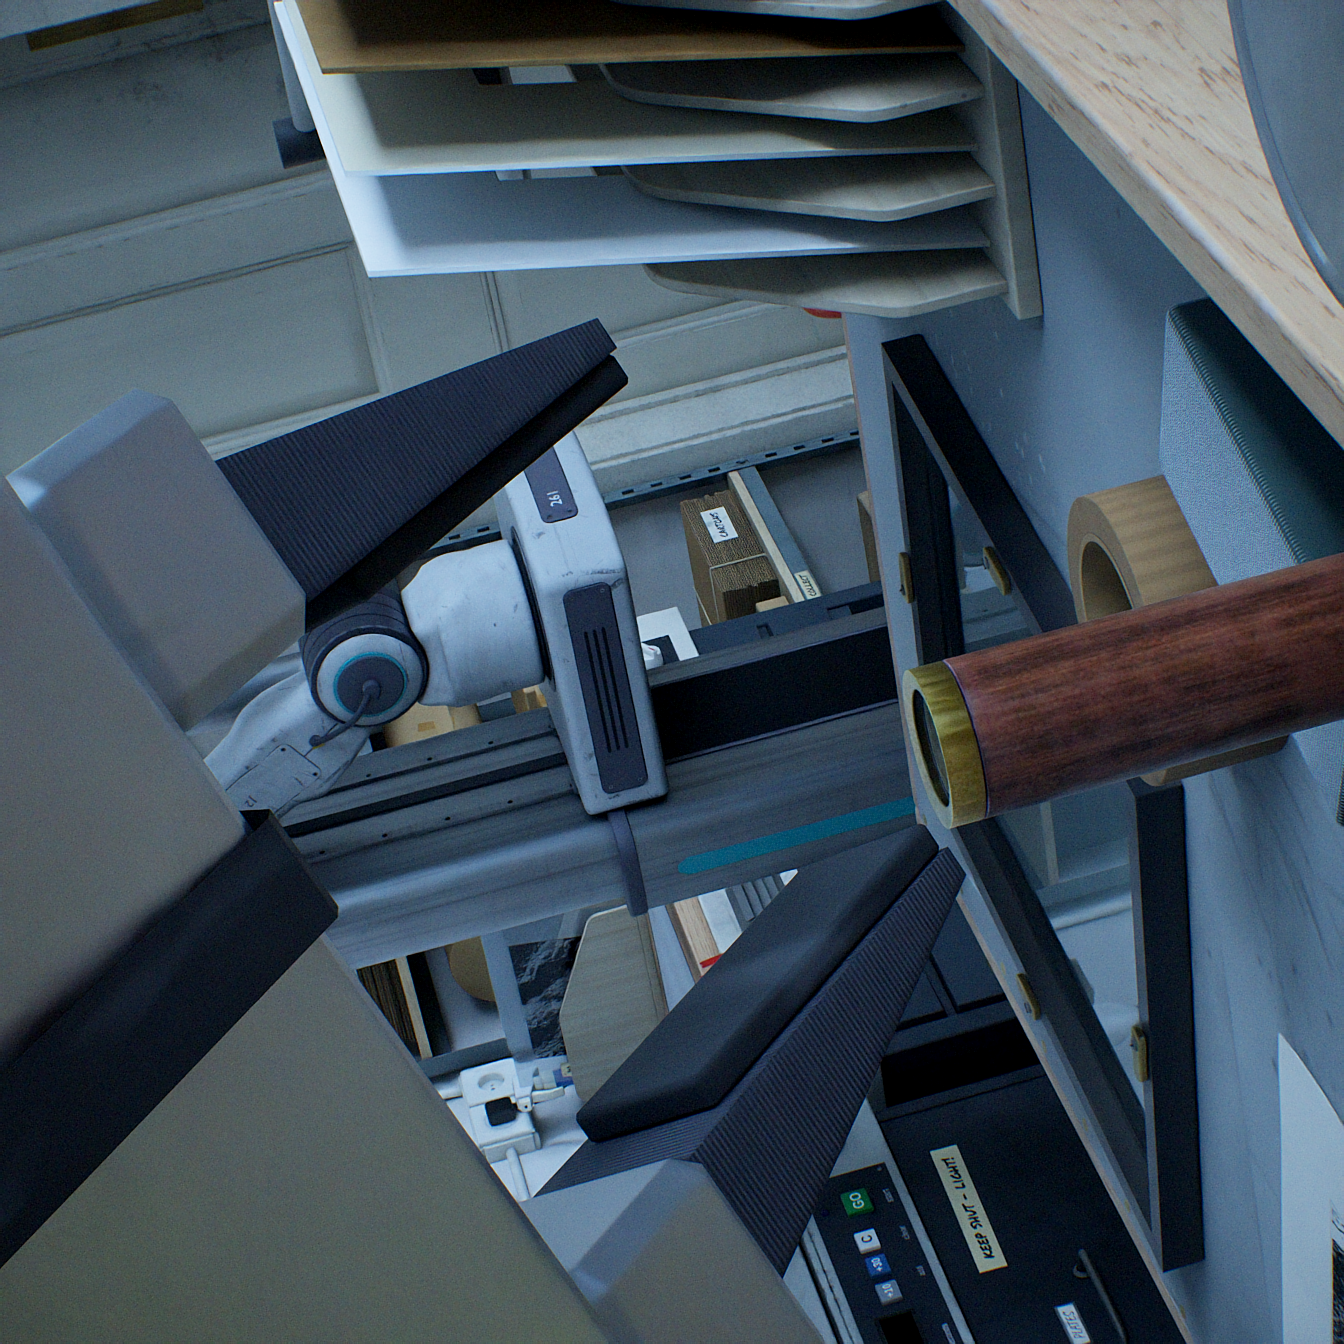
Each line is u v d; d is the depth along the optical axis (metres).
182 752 0.139
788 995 0.176
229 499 0.156
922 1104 3.589
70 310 5.269
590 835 2.966
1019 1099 3.569
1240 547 1.011
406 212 1.386
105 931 0.134
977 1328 3.289
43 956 0.132
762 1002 0.175
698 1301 0.161
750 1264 0.163
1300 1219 1.329
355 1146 0.139
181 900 0.137
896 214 1.350
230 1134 0.135
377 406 0.167
